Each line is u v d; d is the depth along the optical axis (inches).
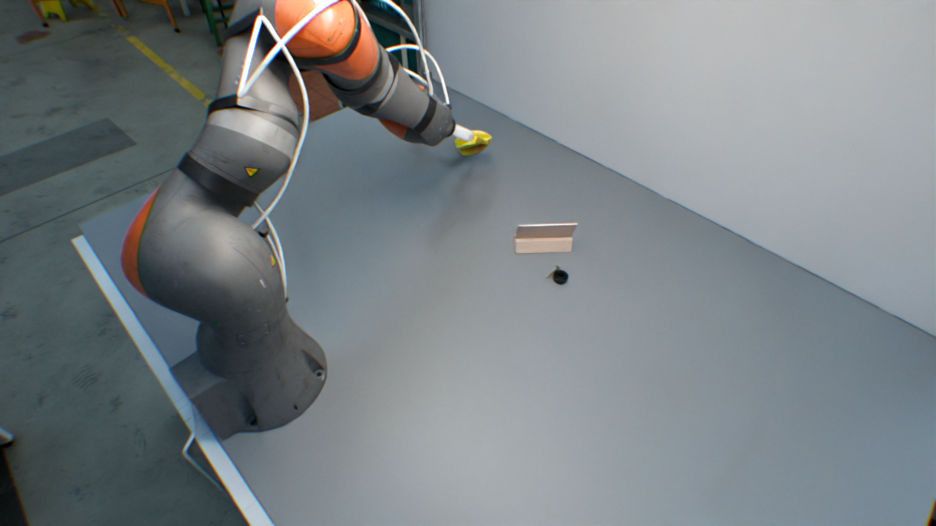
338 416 38.45
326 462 35.98
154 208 28.28
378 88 36.83
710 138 49.77
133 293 46.67
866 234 43.92
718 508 34.05
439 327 44.38
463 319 45.02
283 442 36.96
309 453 36.42
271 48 30.33
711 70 46.22
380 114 39.66
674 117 51.39
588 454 36.60
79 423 74.65
